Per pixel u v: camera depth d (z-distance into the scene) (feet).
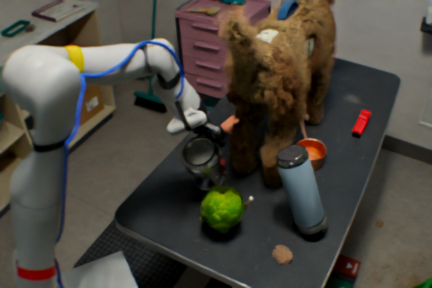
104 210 7.525
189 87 3.012
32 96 1.670
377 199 7.378
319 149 4.227
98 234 7.090
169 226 3.675
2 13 7.151
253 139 3.826
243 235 3.561
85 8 7.713
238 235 3.564
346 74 5.528
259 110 3.757
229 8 7.645
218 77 7.866
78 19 8.380
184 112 3.044
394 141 8.192
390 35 6.965
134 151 8.779
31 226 2.077
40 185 1.953
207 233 3.597
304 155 3.096
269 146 3.633
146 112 9.851
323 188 3.931
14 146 8.052
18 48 6.559
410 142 8.004
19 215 2.044
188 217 3.747
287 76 3.148
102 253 6.734
